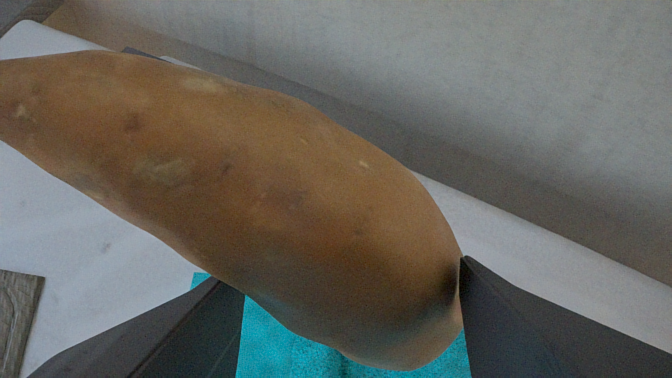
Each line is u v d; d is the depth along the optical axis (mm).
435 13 326
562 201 420
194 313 96
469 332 122
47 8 444
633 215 374
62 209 267
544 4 270
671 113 286
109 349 77
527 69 324
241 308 132
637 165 335
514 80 337
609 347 73
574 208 419
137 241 258
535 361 81
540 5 272
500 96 355
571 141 352
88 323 233
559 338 78
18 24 360
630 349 71
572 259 258
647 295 246
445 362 217
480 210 273
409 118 421
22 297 236
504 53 324
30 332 228
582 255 259
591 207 407
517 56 320
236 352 124
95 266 250
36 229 260
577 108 327
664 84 265
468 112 383
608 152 341
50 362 71
